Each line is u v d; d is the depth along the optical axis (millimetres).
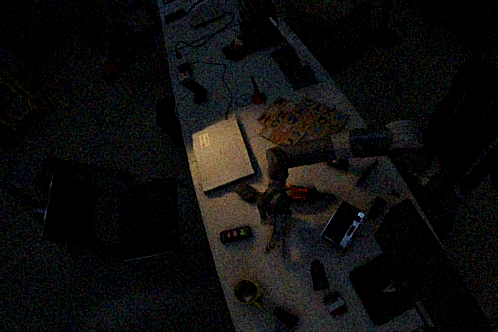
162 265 1785
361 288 816
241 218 1025
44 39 3781
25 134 2955
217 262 966
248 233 976
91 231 1307
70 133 2689
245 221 1016
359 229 914
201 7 1596
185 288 1682
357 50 2235
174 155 2191
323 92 1218
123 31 3274
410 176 1094
